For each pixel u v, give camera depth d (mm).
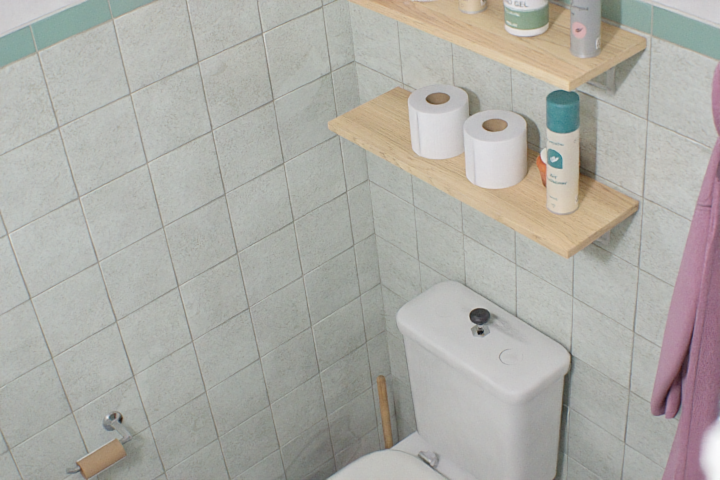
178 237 2217
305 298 2544
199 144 2155
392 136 2091
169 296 2265
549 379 2141
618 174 1861
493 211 1866
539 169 1881
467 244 2322
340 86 2342
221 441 2554
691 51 1610
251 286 2411
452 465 2471
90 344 2176
